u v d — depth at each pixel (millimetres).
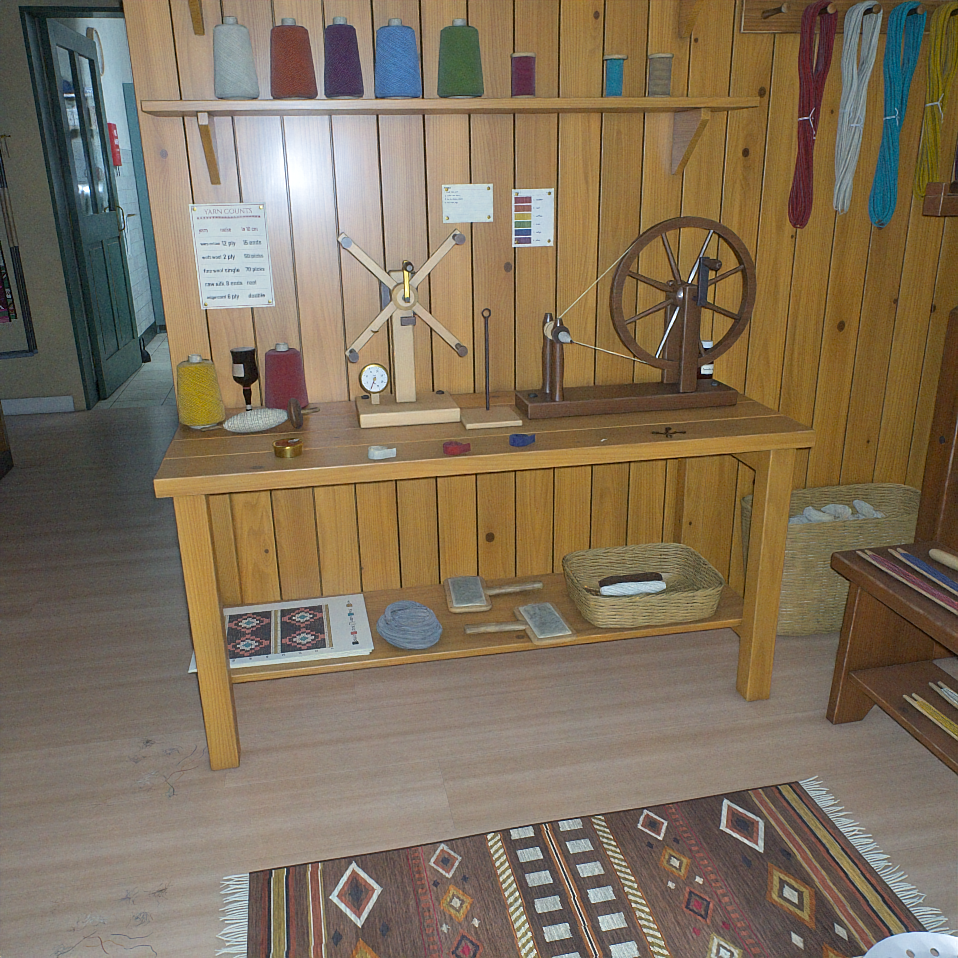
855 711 2166
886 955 592
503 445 1949
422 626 2145
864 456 2716
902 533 2506
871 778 1977
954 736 1854
